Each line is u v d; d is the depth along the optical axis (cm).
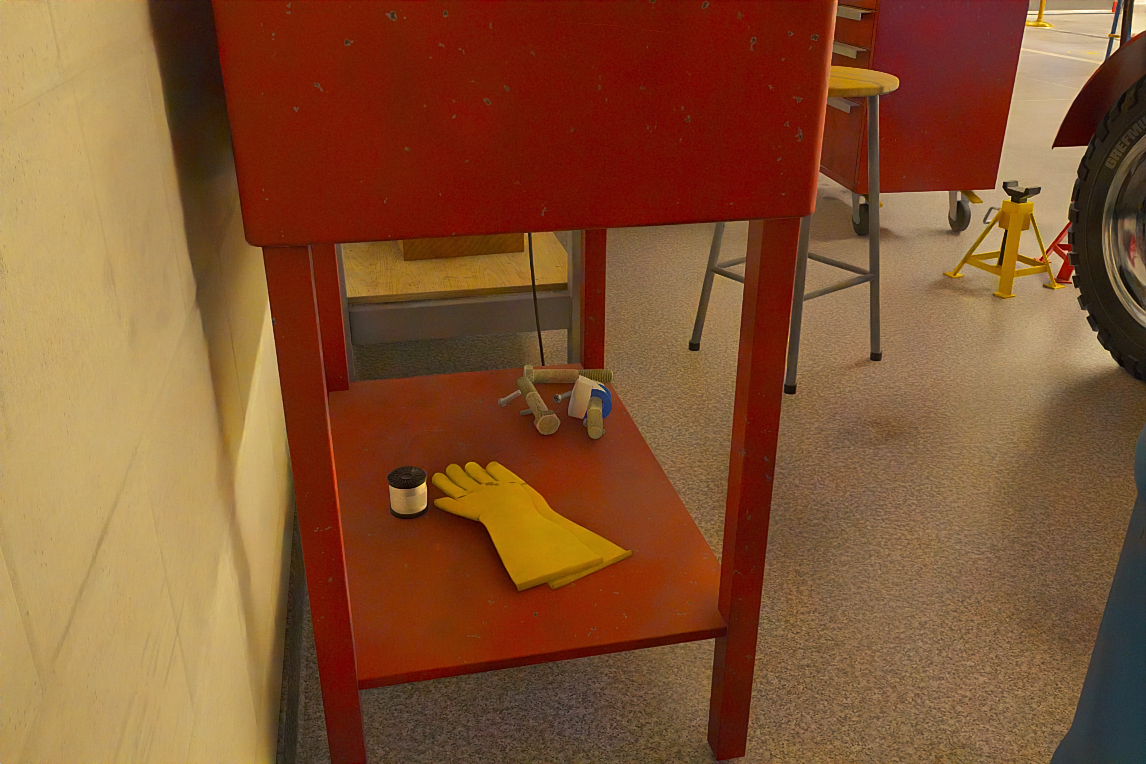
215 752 69.9
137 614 52.2
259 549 102.6
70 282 45.6
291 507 140.6
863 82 187.8
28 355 39.2
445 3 73.0
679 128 80.9
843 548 154.1
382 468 137.1
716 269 216.4
